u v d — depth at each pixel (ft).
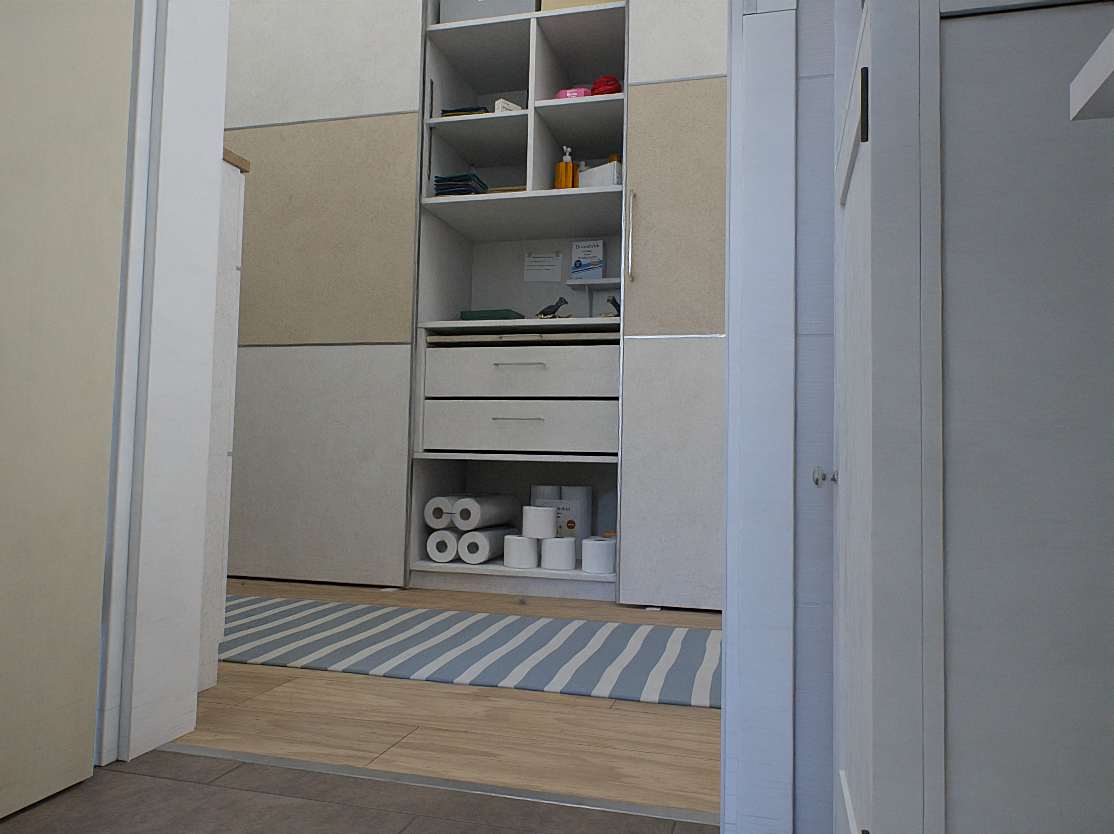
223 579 5.098
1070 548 1.634
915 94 1.750
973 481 1.687
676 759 3.949
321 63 9.410
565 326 8.752
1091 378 1.643
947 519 1.695
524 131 9.446
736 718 3.091
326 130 9.336
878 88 1.770
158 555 3.956
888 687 1.689
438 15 9.624
